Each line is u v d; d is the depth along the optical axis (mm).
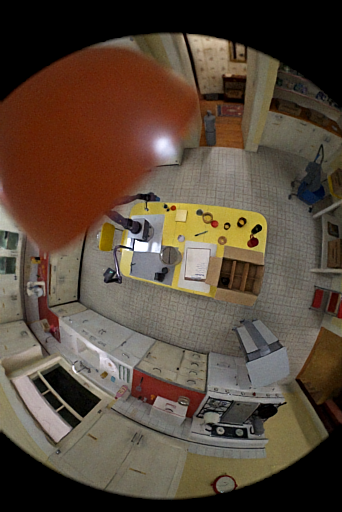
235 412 836
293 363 1334
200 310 1914
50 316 1868
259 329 1197
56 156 56
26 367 957
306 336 1308
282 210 1509
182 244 1248
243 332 1325
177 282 1258
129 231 1216
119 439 517
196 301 1937
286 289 1499
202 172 1912
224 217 1123
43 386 2486
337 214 1054
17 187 58
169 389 1109
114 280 865
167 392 1115
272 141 1286
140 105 54
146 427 832
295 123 727
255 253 927
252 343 1045
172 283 1274
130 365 1273
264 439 463
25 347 1069
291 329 1426
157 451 458
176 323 2029
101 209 97
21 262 1687
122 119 57
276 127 985
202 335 1891
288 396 1060
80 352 1649
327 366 1015
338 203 738
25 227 96
